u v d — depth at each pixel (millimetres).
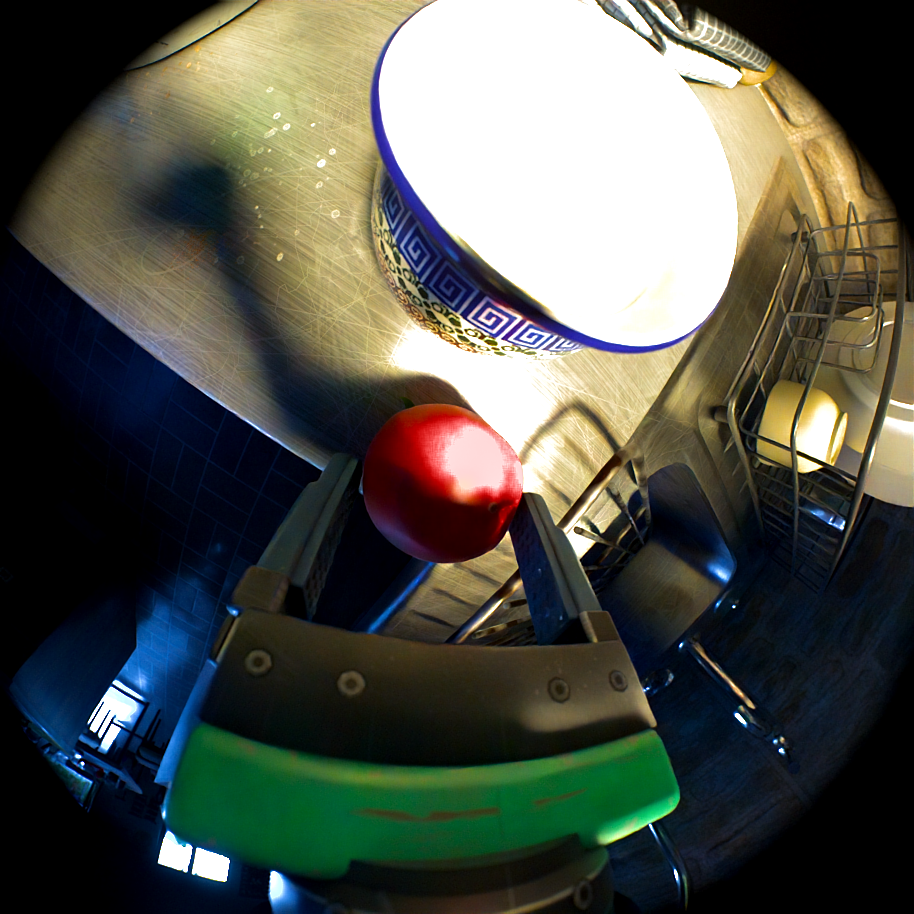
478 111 53
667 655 329
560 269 108
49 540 498
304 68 61
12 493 413
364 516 511
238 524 1029
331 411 127
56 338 547
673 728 309
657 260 58
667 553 408
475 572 176
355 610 279
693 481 197
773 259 146
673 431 170
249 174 80
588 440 160
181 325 97
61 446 691
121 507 870
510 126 61
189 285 91
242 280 98
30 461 550
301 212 93
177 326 96
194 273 90
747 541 281
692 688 331
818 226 137
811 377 97
